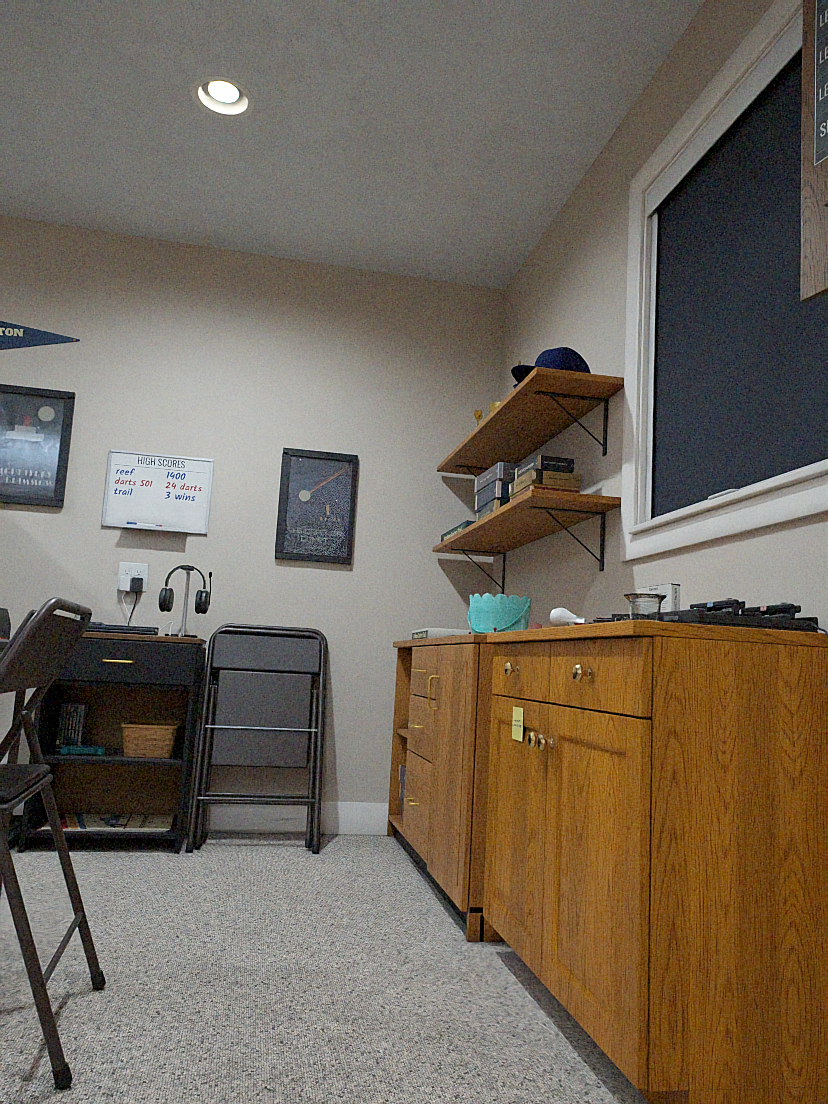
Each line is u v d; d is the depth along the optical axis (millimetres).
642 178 2426
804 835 1376
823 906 1367
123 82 2600
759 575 1728
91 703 3270
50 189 3228
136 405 3460
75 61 2523
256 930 2155
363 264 3673
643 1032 1290
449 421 3714
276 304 3625
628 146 2576
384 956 2016
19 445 3343
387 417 3661
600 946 1438
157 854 2900
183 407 3496
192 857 2883
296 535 3513
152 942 2029
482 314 3805
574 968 1549
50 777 1722
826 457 1598
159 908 2297
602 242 2718
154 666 2965
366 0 2226
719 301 2028
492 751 2135
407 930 2220
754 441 1834
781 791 1377
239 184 3112
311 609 3499
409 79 2509
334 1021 1641
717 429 1988
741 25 1984
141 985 1768
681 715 1360
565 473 2545
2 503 3315
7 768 1657
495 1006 1758
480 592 3649
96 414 3425
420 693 2881
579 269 2905
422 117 2676
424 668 2848
